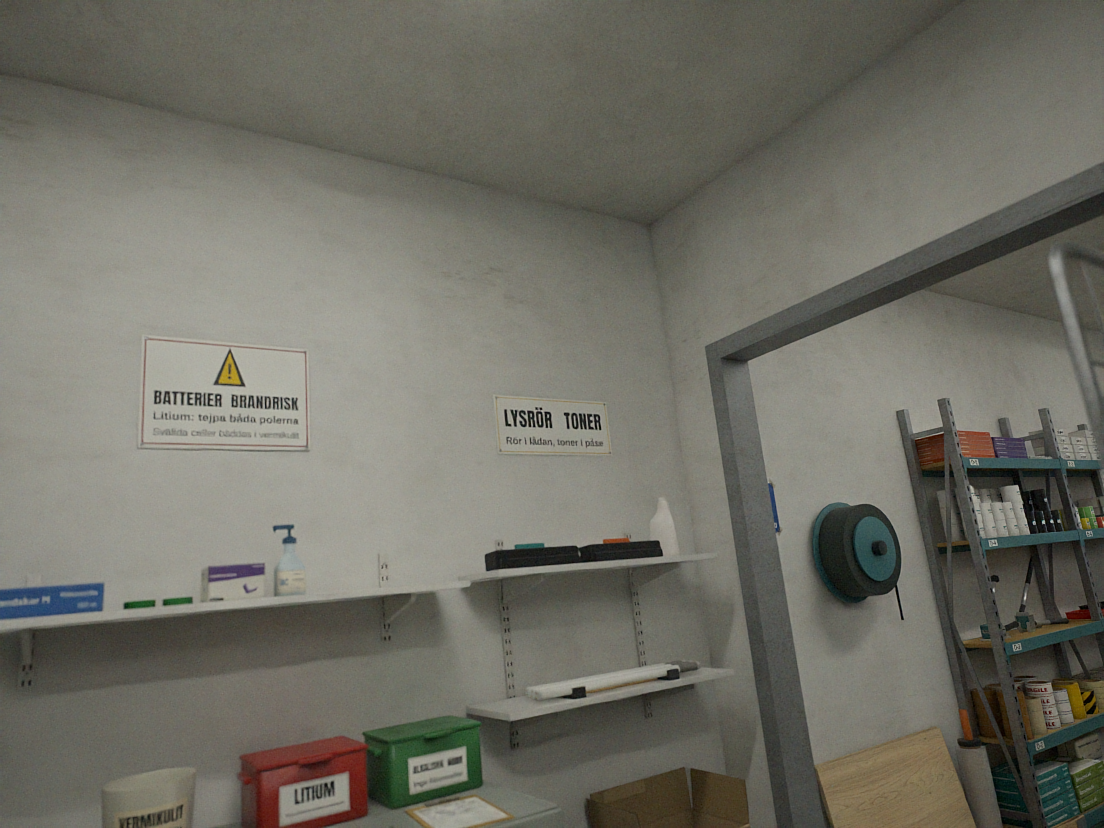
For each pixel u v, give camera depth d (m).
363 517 2.074
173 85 1.964
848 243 2.212
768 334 2.443
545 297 2.620
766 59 2.093
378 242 2.317
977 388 4.102
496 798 1.705
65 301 1.811
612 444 2.617
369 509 2.089
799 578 2.959
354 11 1.781
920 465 3.566
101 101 1.974
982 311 4.359
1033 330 4.663
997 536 3.397
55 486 1.707
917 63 2.050
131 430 1.819
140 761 1.664
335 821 1.622
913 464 3.529
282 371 2.051
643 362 2.796
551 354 2.572
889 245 2.097
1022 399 4.354
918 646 3.257
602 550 2.249
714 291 2.679
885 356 3.689
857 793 2.737
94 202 1.903
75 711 1.624
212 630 1.805
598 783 2.259
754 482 2.560
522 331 2.529
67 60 1.843
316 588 1.959
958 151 1.941
